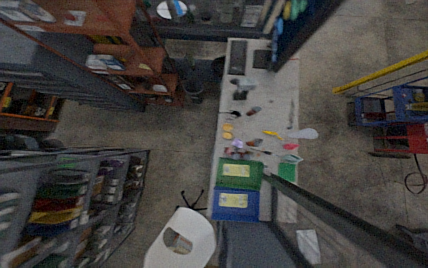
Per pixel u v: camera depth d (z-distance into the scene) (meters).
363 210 1.552
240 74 0.734
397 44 1.940
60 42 0.763
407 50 1.923
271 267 0.390
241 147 0.620
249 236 0.515
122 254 1.479
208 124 1.737
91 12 0.558
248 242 0.483
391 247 0.210
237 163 0.658
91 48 0.947
